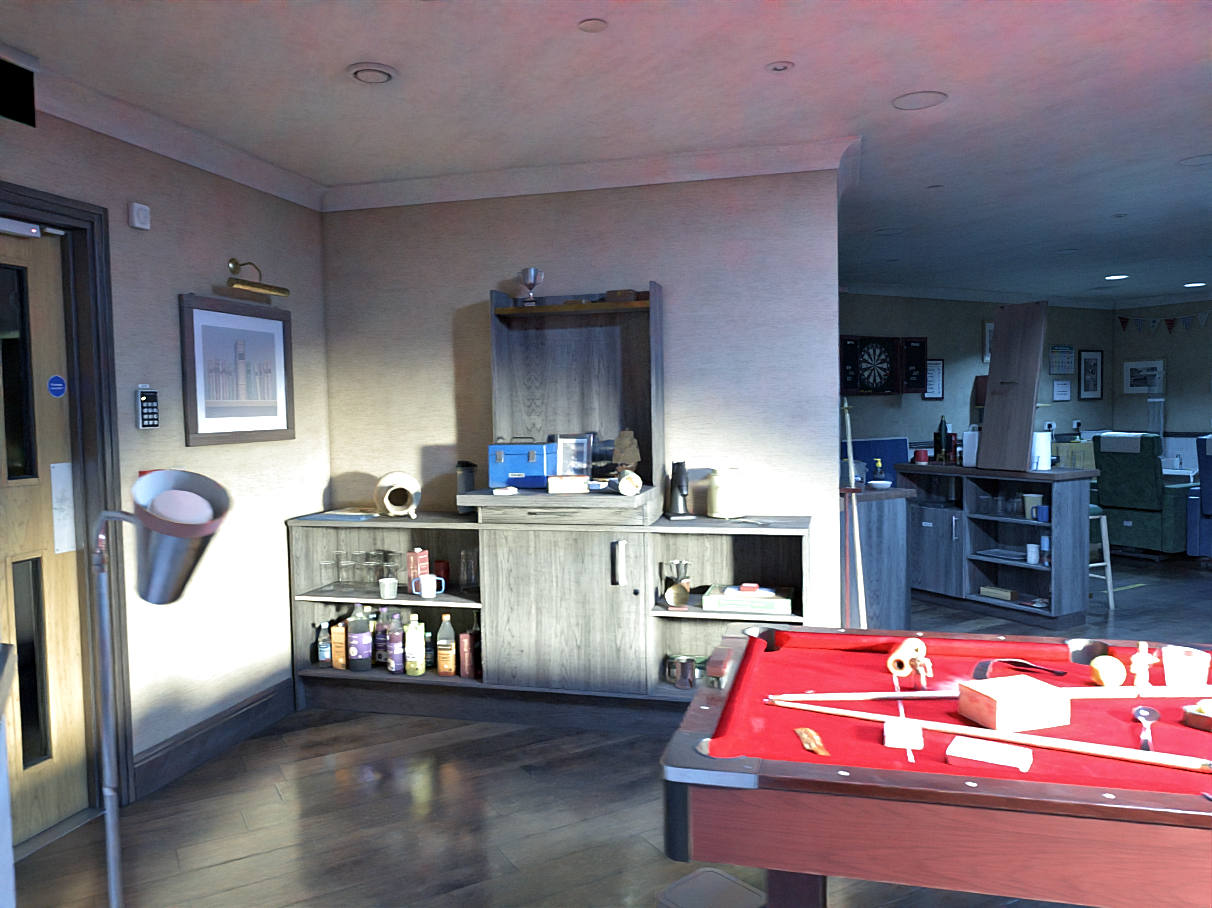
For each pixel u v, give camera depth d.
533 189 4.146
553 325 4.145
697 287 3.983
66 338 3.097
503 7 2.428
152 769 3.315
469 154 3.834
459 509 4.163
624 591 3.731
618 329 4.065
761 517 3.886
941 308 8.914
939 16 2.540
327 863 2.765
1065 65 2.936
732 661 2.092
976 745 1.618
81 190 3.044
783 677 2.086
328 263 4.456
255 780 3.397
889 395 8.586
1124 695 1.893
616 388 4.082
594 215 4.088
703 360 3.994
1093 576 5.929
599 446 4.118
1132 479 7.534
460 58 2.777
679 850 1.499
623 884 2.610
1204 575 6.860
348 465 4.487
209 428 3.634
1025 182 4.533
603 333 4.084
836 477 3.871
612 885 2.606
